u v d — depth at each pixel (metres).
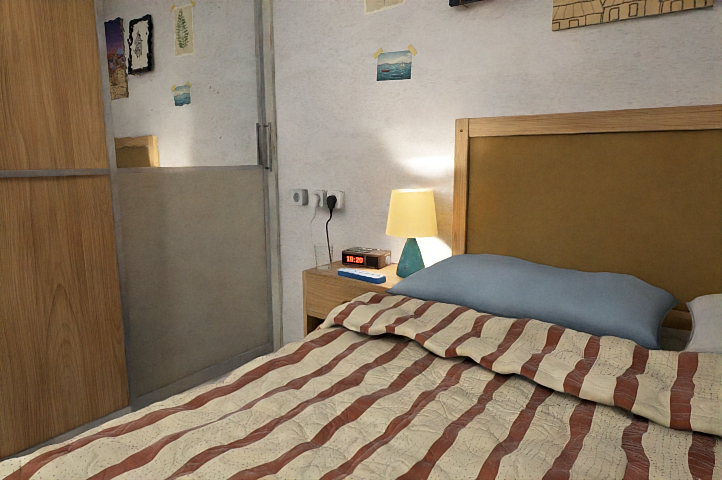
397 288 1.278
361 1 1.783
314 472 0.604
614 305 0.988
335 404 0.775
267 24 2.064
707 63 1.188
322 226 2.054
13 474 0.598
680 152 1.228
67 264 1.512
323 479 0.595
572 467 0.610
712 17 1.171
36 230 1.434
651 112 1.246
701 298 1.104
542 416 0.731
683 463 0.618
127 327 1.681
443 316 1.097
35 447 1.481
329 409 0.752
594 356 0.887
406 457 0.635
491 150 1.532
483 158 1.552
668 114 1.224
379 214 1.862
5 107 1.343
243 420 0.722
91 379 1.607
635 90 1.289
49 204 1.455
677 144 1.230
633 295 1.051
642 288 1.106
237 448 0.659
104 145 1.568
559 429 0.704
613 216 1.342
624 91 1.305
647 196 1.286
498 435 0.686
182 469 0.617
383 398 0.778
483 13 1.511
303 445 0.667
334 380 0.854
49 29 1.411
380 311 1.122
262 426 0.714
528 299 1.069
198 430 0.691
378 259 1.734
